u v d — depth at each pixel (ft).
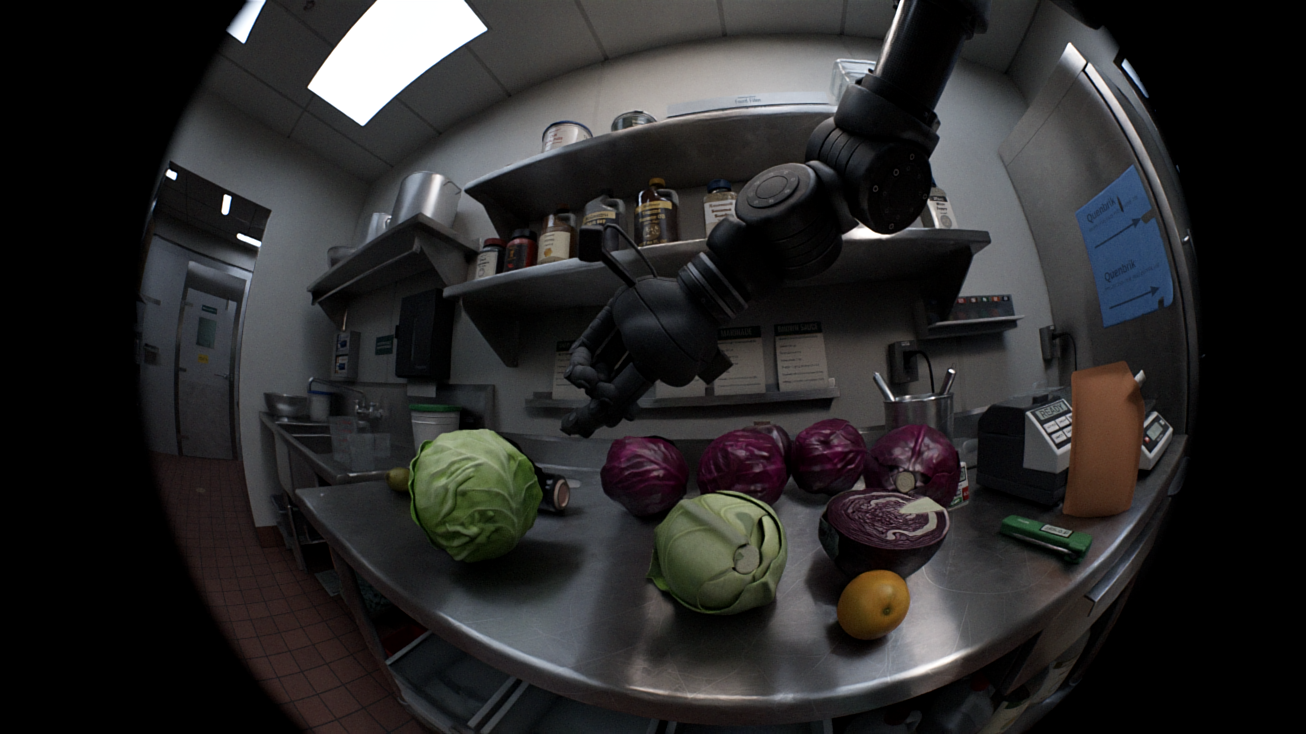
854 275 2.640
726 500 0.951
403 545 1.009
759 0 2.999
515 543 1.051
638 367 0.817
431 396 3.619
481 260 2.973
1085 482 0.442
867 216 0.662
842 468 1.679
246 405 2.479
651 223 2.525
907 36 0.383
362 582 2.281
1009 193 2.434
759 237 0.766
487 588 0.877
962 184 2.649
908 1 0.321
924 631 0.463
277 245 3.322
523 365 3.547
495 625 0.671
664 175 3.168
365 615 1.048
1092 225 1.143
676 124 2.455
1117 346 0.952
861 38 3.248
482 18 2.805
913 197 0.623
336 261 3.768
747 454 1.572
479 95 4.416
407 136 4.786
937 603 0.552
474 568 1.001
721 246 0.763
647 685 0.503
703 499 0.961
